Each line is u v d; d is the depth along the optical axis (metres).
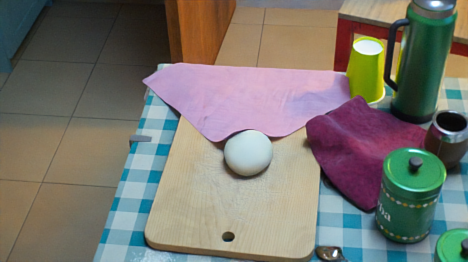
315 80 1.378
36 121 2.462
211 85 1.362
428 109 1.257
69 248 2.020
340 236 1.085
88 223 2.091
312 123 1.192
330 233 1.090
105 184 2.214
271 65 2.675
